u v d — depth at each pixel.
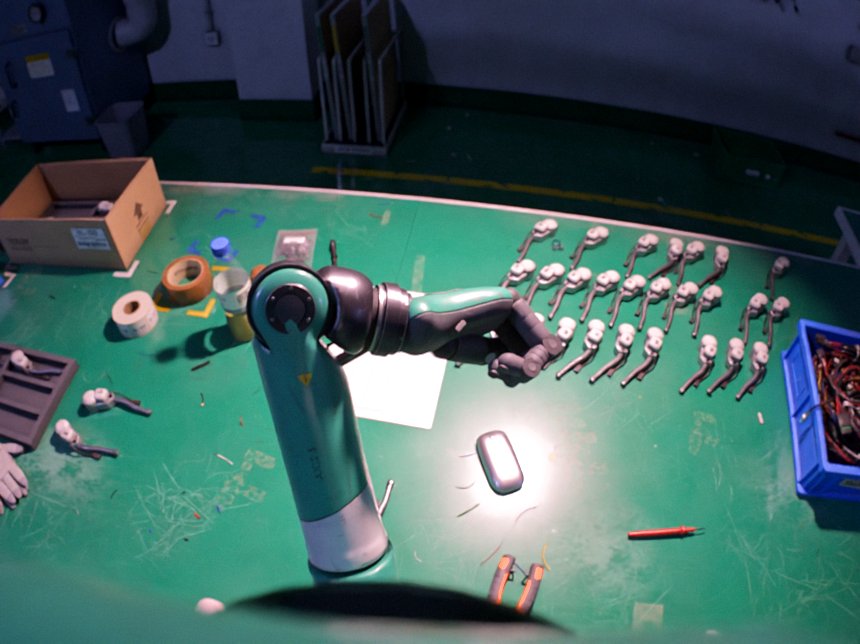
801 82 2.677
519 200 2.702
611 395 1.024
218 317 1.149
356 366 1.067
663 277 1.222
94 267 1.250
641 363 1.070
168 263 1.258
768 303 1.175
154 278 1.226
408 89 3.258
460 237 1.304
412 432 0.979
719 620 0.736
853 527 0.809
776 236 2.583
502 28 2.891
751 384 1.019
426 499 0.897
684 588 0.778
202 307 1.167
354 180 2.809
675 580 0.789
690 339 1.108
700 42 2.691
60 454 0.924
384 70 2.860
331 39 2.669
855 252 1.338
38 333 1.118
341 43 2.604
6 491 0.844
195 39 3.159
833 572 0.760
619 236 1.313
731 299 1.182
